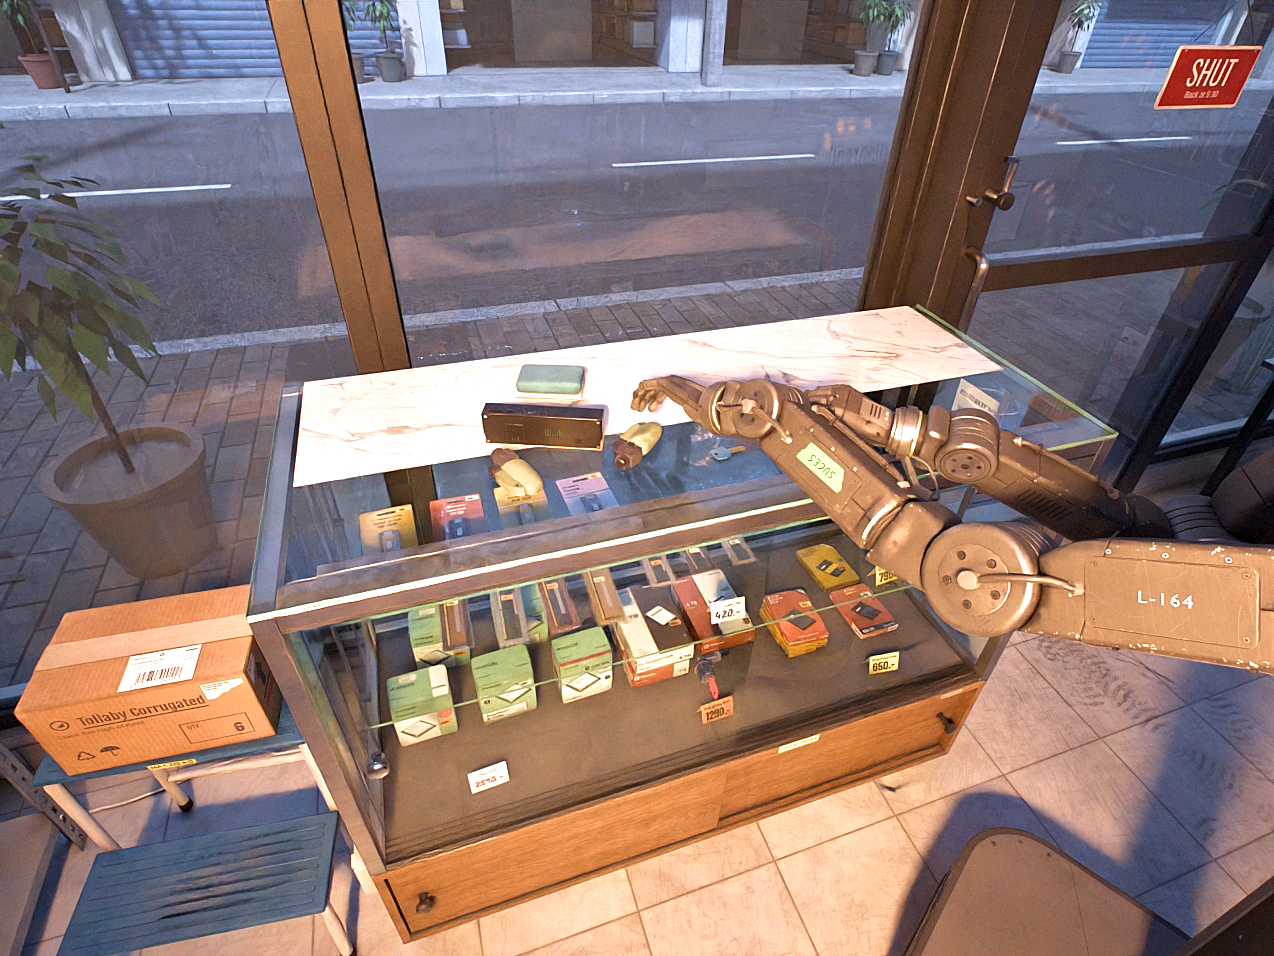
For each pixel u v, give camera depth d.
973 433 0.782
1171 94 1.404
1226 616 0.443
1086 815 1.529
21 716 0.967
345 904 1.341
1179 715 1.743
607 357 1.181
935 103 1.354
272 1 0.940
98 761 1.057
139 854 1.189
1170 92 1.400
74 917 1.109
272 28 0.970
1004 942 1.106
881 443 0.827
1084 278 1.636
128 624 1.090
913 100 1.348
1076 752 1.652
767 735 1.278
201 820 1.460
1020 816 1.523
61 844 1.411
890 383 1.140
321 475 0.896
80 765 1.052
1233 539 0.749
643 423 0.978
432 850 1.093
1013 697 1.772
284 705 1.173
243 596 1.145
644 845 1.343
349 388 1.073
